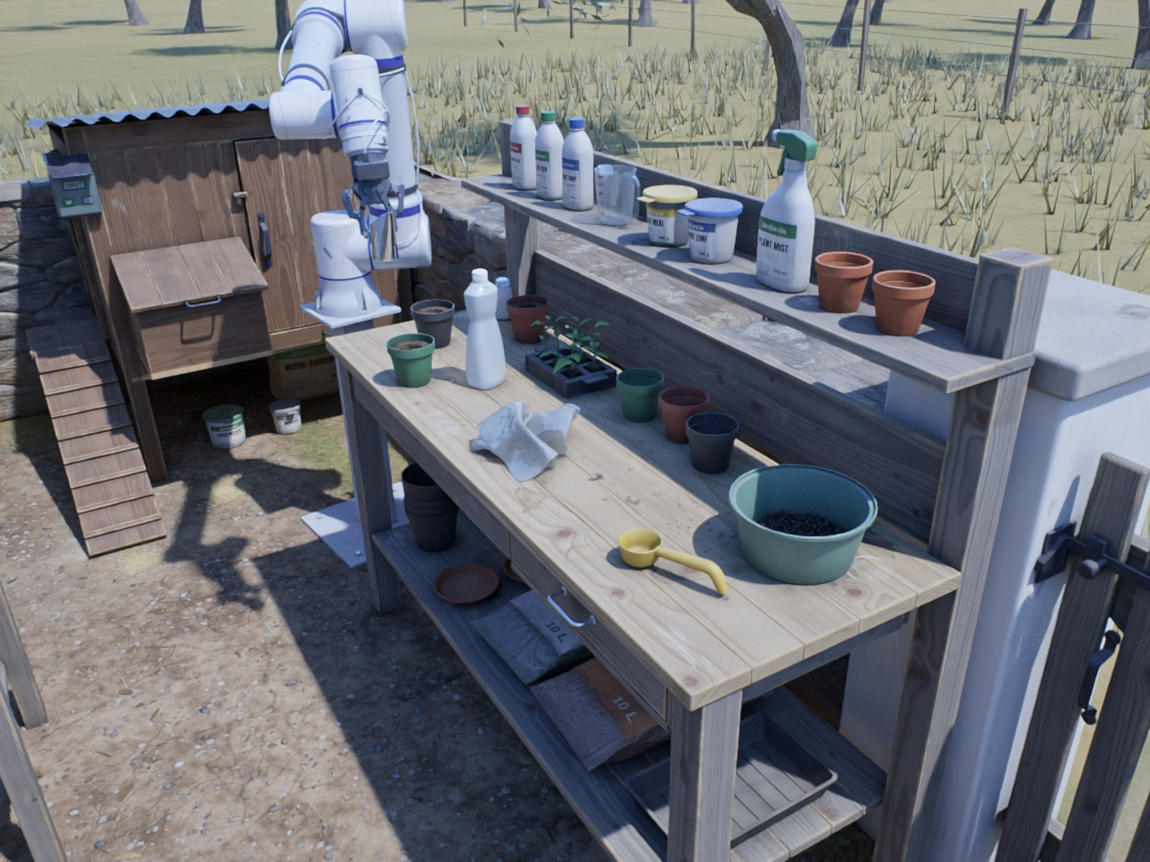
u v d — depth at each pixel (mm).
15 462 3784
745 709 2072
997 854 1898
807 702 2258
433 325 2393
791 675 1522
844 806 1833
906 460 1642
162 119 3151
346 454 3782
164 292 3097
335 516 3347
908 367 1365
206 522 3349
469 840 2127
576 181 2166
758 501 1628
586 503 1738
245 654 2710
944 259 1471
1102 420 1507
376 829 2159
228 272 3229
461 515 2811
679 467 1853
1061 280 1723
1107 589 1541
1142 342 1450
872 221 6515
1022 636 1651
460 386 2221
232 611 2888
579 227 2072
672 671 1328
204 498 3500
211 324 3191
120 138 3110
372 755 2359
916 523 1658
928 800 1789
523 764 2323
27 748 2401
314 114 2083
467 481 1839
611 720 1929
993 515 1515
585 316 2488
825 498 1621
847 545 1468
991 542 1544
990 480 1471
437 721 2458
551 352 2212
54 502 3497
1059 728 1691
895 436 1650
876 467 1708
